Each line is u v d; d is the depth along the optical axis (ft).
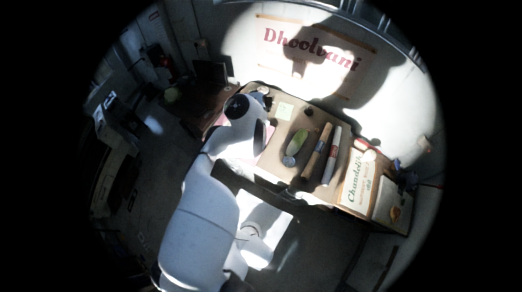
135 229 4.000
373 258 2.682
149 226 4.200
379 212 2.168
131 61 5.759
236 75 3.646
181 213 0.499
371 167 2.743
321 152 2.507
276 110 3.052
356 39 1.285
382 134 2.487
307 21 1.461
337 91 2.443
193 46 3.084
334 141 2.585
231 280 0.460
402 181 2.342
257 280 3.589
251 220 2.573
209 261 0.402
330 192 2.304
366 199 2.432
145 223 4.229
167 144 5.889
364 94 2.083
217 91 3.802
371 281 1.931
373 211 2.289
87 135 2.939
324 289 3.191
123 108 4.253
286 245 4.212
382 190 2.376
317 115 3.015
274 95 3.257
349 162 2.801
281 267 3.830
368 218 2.246
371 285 1.784
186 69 4.268
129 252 3.328
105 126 2.847
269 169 2.500
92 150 3.414
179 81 3.966
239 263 0.963
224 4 1.576
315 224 4.500
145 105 7.271
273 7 1.441
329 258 3.851
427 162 1.727
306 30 1.634
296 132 2.815
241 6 1.574
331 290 3.110
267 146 2.685
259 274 3.710
